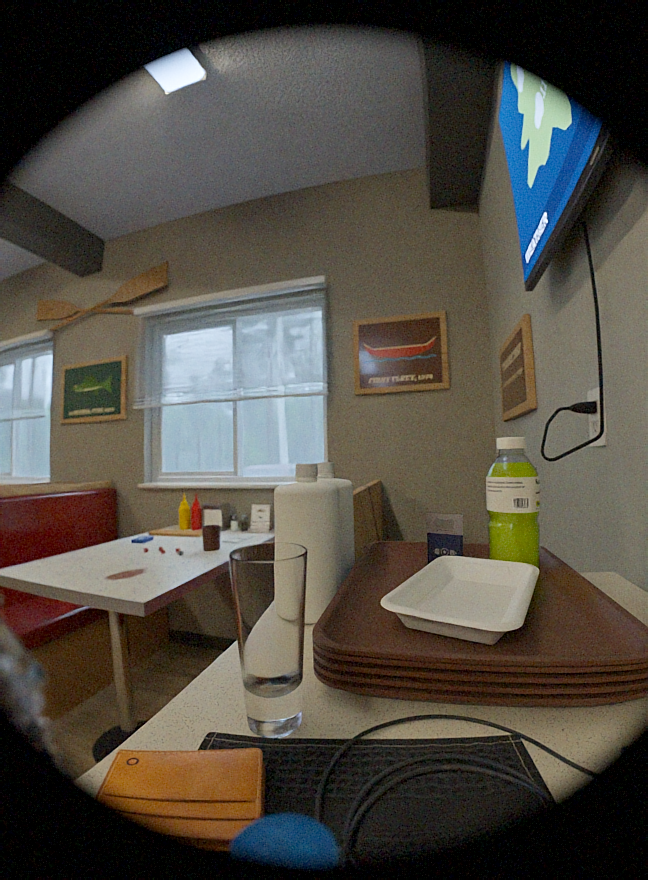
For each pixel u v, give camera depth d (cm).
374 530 156.8
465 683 27.0
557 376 90.0
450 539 54.7
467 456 179.9
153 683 173.3
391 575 53.8
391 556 64.3
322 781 20.7
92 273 244.0
